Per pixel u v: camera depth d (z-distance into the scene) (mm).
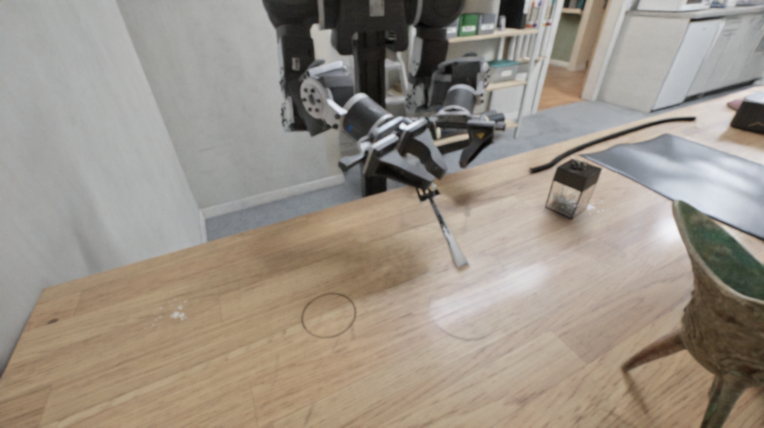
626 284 387
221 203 2089
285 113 622
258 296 386
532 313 357
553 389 290
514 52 2984
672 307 359
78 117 707
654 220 487
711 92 3974
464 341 331
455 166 2592
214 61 1701
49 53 660
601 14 5013
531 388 291
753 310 198
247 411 281
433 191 410
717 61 3557
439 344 329
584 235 463
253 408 283
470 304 369
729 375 221
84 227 594
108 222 700
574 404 279
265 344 333
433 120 578
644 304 363
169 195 1354
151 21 1517
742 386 220
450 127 589
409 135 429
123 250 734
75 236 556
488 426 267
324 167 2291
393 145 409
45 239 474
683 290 378
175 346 334
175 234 1258
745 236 452
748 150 672
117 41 1250
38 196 488
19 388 302
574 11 4864
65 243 521
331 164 2304
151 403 289
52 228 499
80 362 322
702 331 227
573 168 505
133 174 965
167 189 1350
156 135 1449
